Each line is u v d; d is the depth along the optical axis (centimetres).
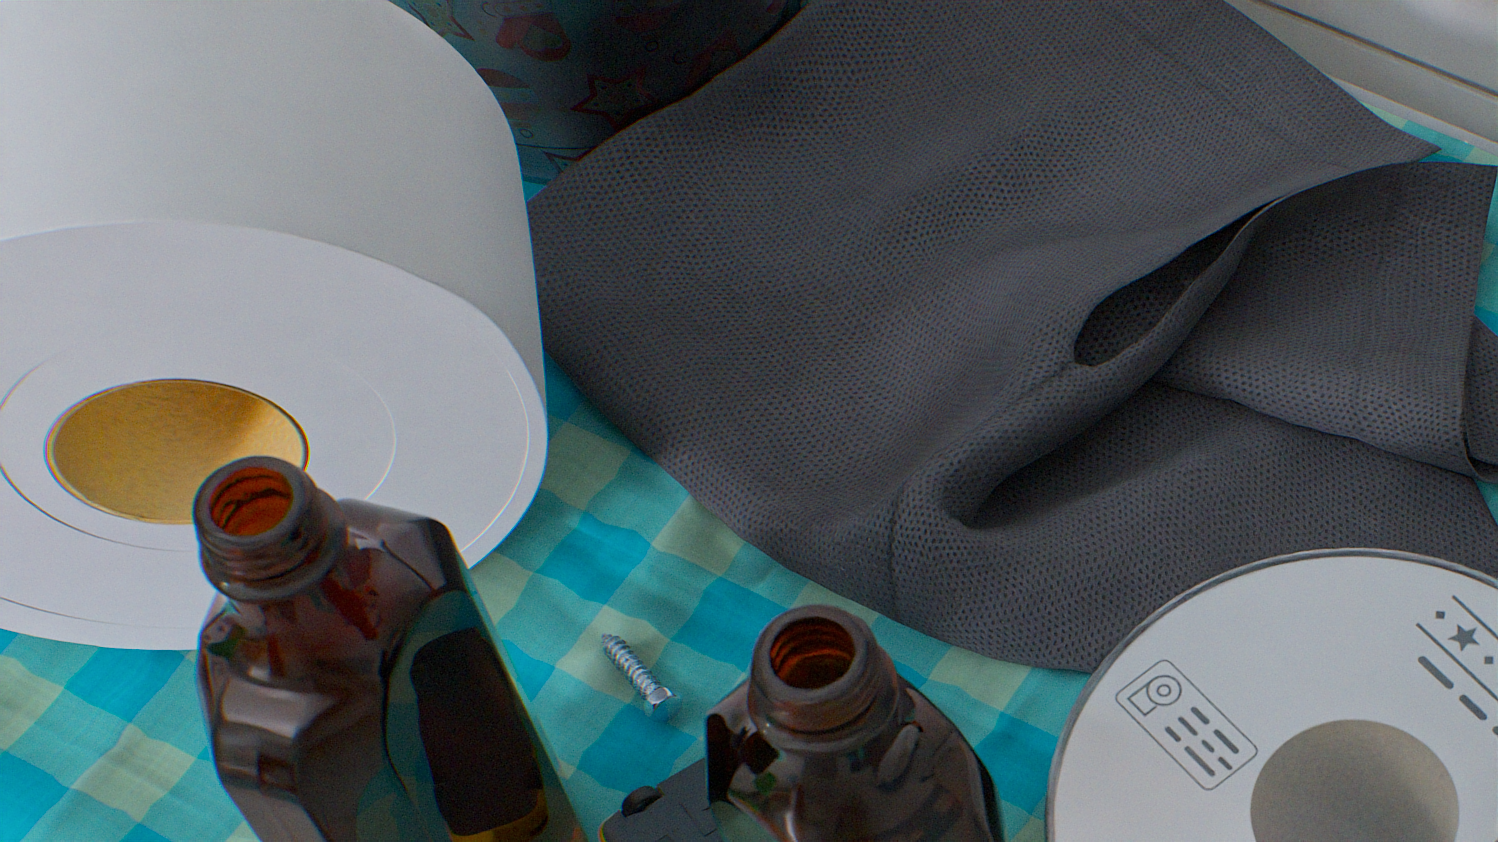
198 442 62.1
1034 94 72.6
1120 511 64.8
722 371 67.8
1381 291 69.1
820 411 67.6
